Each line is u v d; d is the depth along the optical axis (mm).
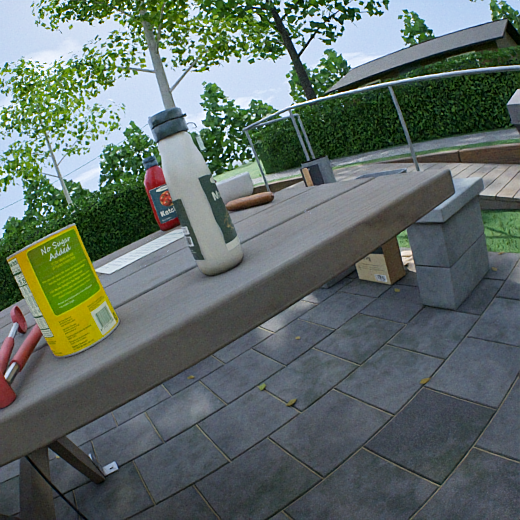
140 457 1213
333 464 921
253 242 440
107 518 910
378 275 1902
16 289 6090
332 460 938
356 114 5954
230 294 300
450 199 1279
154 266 526
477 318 1264
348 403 1157
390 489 753
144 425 1420
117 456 1247
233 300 299
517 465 606
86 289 295
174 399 1559
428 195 426
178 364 278
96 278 315
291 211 541
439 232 1307
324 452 982
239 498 903
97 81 5906
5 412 213
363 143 6104
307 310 1961
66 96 6127
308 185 1925
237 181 803
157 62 5904
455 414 891
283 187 6031
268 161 8901
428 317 1435
